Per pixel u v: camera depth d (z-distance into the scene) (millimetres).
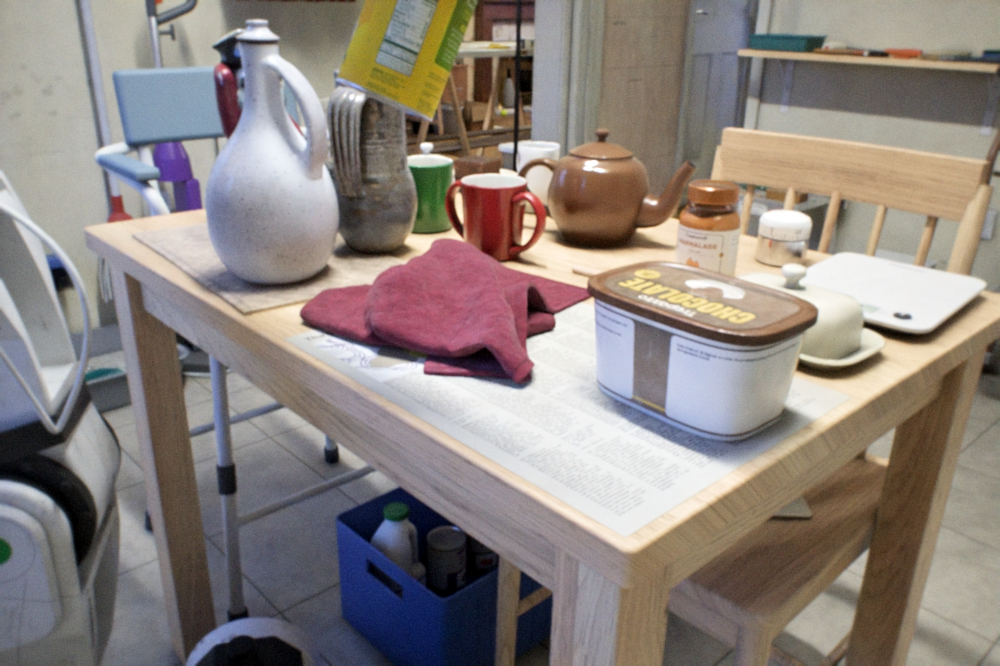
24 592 705
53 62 2250
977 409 2349
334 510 1830
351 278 950
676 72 4100
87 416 785
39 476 705
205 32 2501
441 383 702
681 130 4235
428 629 1280
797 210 2568
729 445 611
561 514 529
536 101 3697
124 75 1434
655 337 622
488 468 577
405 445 651
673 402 628
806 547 984
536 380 711
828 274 949
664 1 3887
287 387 879
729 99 4666
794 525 1025
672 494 549
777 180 1229
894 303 859
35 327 763
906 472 1001
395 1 568
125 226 1163
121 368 2428
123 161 1309
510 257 1035
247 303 866
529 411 657
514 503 563
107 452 800
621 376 663
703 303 631
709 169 4723
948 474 998
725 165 1276
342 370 723
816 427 640
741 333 570
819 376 729
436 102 608
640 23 3817
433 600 1247
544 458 589
